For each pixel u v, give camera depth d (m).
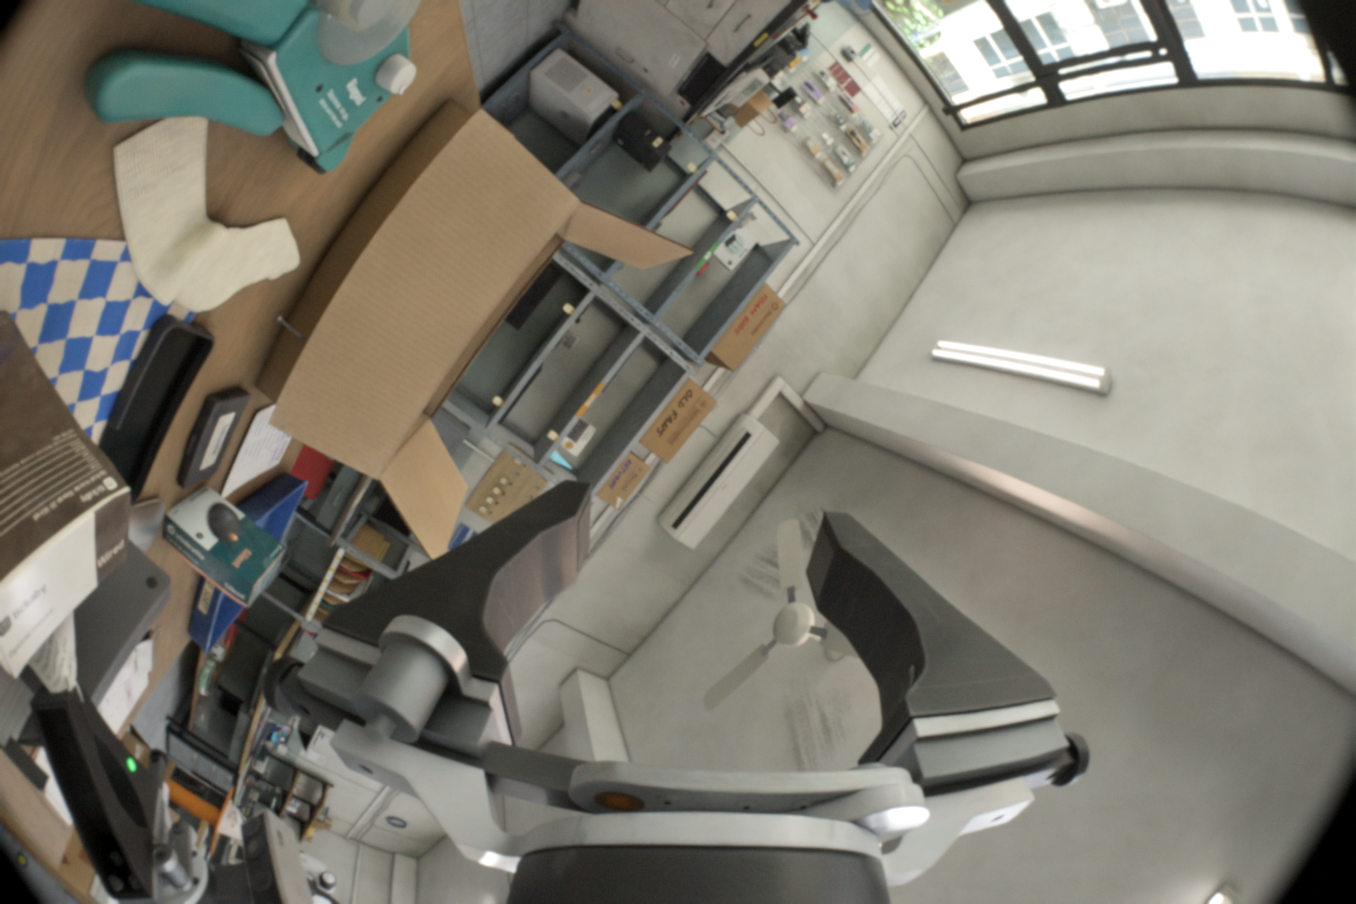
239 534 0.367
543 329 2.474
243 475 0.477
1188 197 1.200
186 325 0.203
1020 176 2.414
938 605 0.095
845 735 1.665
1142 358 1.345
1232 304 0.903
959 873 0.886
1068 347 1.766
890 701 0.089
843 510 2.542
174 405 0.237
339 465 2.314
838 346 3.045
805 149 2.586
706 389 2.825
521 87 1.784
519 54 1.663
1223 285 0.960
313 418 0.392
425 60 0.275
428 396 0.453
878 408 2.376
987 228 2.754
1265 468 0.638
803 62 2.396
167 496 0.285
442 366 0.446
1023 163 2.295
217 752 1.794
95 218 0.084
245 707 1.857
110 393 0.154
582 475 2.614
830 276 2.883
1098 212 1.849
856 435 2.784
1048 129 2.025
